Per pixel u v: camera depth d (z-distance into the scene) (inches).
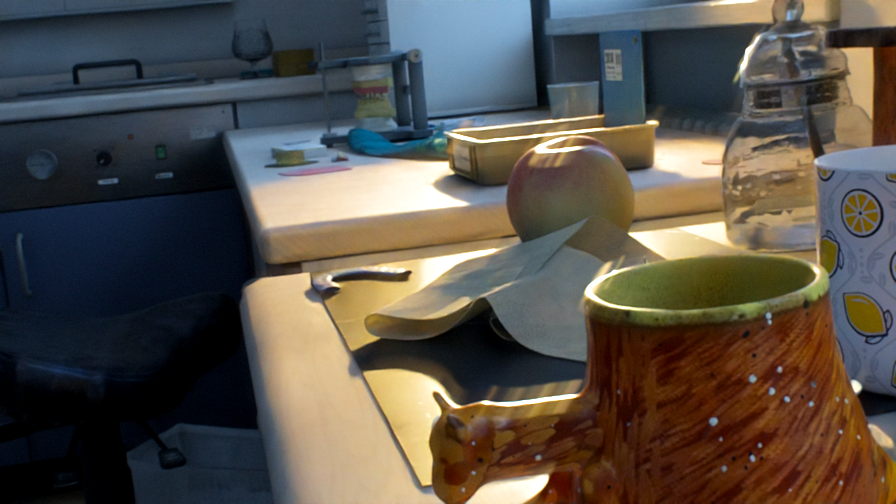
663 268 10.95
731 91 81.36
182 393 70.64
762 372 9.15
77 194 101.35
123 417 67.51
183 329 73.68
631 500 9.44
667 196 47.39
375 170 60.64
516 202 28.03
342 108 104.91
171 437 106.38
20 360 65.33
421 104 75.01
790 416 9.18
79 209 101.58
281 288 28.94
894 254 16.54
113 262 102.88
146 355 70.31
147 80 104.92
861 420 9.73
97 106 99.87
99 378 66.46
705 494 9.13
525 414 9.81
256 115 103.44
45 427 71.47
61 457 104.62
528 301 21.86
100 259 102.61
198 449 103.54
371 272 29.13
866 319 17.04
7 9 119.46
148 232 103.09
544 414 9.82
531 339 21.28
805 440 9.18
